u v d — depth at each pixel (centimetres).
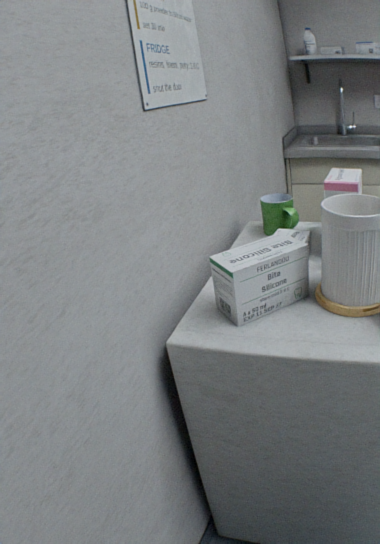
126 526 53.0
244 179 109.8
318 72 197.0
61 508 38.7
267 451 64.1
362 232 51.4
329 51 170.8
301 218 190.8
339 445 57.0
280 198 92.9
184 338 59.4
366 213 60.2
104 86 45.1
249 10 116.7
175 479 71.8
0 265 32.4
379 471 57.0
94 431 46.6
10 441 32.6
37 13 31.3
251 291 58.5
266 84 140.3
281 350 53.1
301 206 187.8
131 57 50.2
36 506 34.6
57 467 39.0
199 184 77.6
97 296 47.4
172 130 64.7
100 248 47.6
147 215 58.5
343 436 55.6
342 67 189.7
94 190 45.7
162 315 64.7
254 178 121.3
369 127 200.8
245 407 59.9
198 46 72.8
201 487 87.3
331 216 53.5
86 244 44.9
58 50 35.9
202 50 75.9
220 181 89.8
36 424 36.5
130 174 53.2
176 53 63.2
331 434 56.3
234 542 94.8
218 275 60.7
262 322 60.1
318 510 70.0
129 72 50.2
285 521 77.2
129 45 49.2
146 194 57.8
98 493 46.5
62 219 40.5
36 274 37.1
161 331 64.5
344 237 53.2
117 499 51.0
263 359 53.5
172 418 69.7
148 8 52.1
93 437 46.3
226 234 95.5
